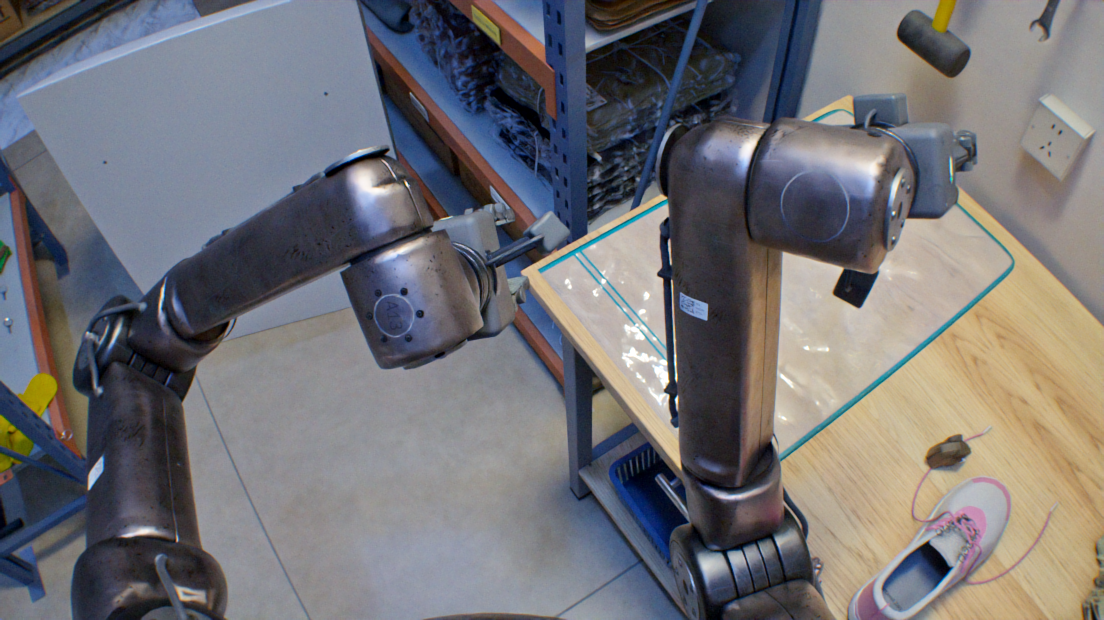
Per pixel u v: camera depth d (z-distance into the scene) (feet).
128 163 4.685
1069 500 2.787
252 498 5.693
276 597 5.262
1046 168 3.235
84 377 2.045
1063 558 2.653
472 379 6.221
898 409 3.074
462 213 6.651
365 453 5.891
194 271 1.919
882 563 2.724
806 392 3.137
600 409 6.040
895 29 3.657
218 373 6.316
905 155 1.352
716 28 4.958
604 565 5.364
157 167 4.802
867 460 2.959
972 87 3.410
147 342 2.023
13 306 5.326
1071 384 3.083
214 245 1.890
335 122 5.017
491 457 5.849
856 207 1.256
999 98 3.292
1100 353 3.161
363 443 5.938
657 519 4.928
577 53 3.225
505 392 6.148
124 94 4.259
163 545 1.526
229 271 1.838
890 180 1.264
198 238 5.444
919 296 3.374
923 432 3.010
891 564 2.481
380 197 1.590
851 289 1.716
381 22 5.955
